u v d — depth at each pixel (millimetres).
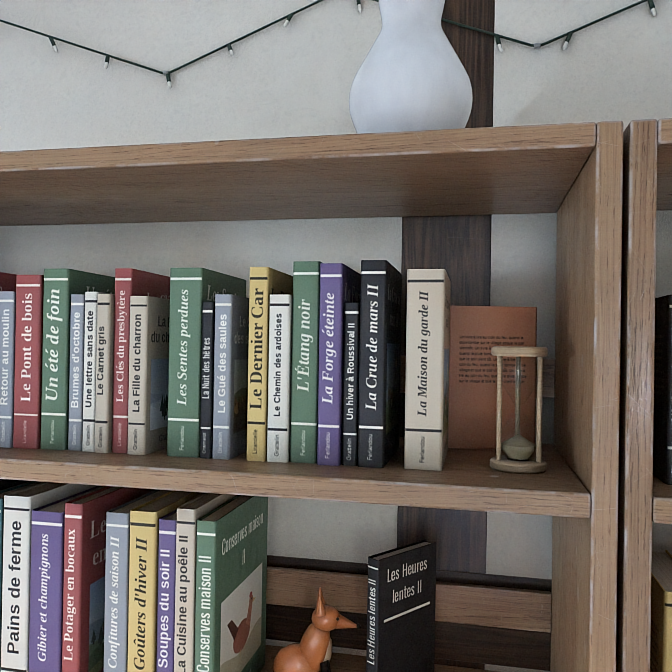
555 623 815
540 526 883
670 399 617
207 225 984
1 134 1059
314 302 696
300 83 957
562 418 778
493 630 893
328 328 687
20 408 760
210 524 711
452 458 740
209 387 714
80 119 1030
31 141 1047
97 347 740
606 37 871
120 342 741
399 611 806
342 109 944
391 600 796
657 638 639
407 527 918
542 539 882
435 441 668
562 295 795
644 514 564
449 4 913
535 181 702
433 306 669
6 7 1059
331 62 948
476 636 897
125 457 712
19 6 1054
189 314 722
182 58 995
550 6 886
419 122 693
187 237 991
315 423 695
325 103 949
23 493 787
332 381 685
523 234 891
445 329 697
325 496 622
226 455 710
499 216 897
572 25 880
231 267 976
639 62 862
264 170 675
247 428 706
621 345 592
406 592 815
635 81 863
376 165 649
